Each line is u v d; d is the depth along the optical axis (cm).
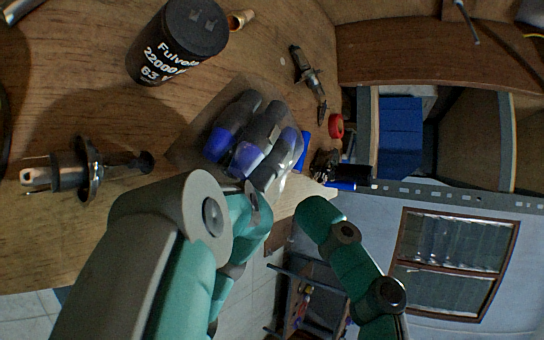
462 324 94.9
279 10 23.6
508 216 81.7
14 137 5.5
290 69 27.2
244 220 6.3
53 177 6.1
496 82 20.9
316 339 182.8
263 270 175.6
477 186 43.8
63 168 6.6
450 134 82.2
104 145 10.7
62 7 5.5
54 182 6.2
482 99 37.6
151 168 12.2
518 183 46.4
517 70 16.2
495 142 31.8
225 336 140.6
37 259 6.7
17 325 24.9
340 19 39.2
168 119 14.3
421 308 129.1
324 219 10.9
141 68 9.9
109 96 10.4
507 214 82.5
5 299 24.5
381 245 152.6
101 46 8.9
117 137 11.3
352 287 8.2
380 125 50.3
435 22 26.9
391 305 6.5
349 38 40.7
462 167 61.6
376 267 8.4
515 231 76.6
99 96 9.8
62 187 6.7
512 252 75.5
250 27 19.7
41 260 7.0
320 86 27.8
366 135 46.3
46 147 7.4
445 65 28.1
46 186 7.6
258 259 167.6
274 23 23.1
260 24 20.9
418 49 31.2
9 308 24.7
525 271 61.3
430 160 126.2
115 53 9.9
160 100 13.5
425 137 127.4
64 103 8.0
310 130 33.8
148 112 12.9
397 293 7.0
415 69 32.6
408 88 45.2
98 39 8.6
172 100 14.3
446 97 76.5
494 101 29.8
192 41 8.0
